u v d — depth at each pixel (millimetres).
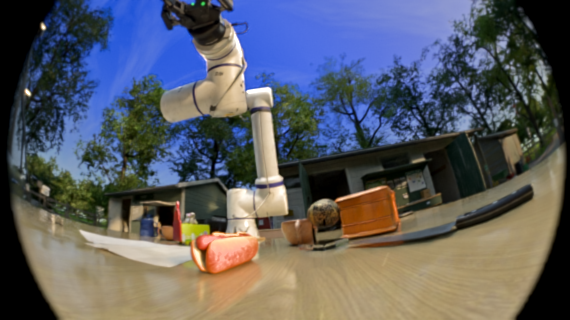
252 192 932
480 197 216
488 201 143
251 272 172
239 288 115
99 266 73
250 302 86
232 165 8674
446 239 111
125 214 5423
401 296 57
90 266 60
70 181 18178
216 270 154
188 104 377
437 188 4296
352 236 350
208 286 113
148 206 4408
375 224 331
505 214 59
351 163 3826
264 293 104
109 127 8618
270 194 877
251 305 81
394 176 3436
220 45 296
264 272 170
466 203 248
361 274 114
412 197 3159
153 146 9246
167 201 4351
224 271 174
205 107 392
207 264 151
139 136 8040
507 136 3019
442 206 429
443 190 3963
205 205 5347
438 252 91
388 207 322
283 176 4051
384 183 3423
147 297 62
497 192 151
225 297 92
